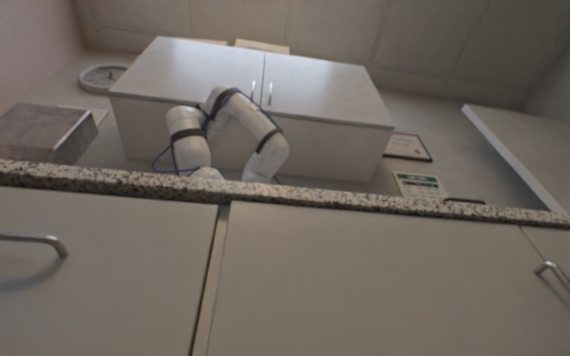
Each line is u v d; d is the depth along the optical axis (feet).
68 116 3.951
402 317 1.243
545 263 1.472
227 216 1.574
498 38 6.458
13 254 1.189
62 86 5.213
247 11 6.007
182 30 6.235
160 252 1.293
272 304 1.200
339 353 1.104
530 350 1.223
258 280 1.267
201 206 1.514
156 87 3.640
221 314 1.141
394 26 6.252
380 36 6.407
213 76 4.088
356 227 1.570
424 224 1.662
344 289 1.297
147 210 1.445
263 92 3.968
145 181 1.538
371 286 1.328
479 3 5.978
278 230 1.477
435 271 1.440
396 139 5.521
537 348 1.234
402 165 5.026
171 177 1.587
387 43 6.491
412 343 1.171
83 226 1.328
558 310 1.384
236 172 4.273
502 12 6.100
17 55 4.627
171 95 3.557
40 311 1.055
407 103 6.866
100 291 1.136
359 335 1.163
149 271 1.223
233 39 6.378
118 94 3.457
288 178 4.348
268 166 2.524
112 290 1.145
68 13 5.712
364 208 1.674
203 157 2.304
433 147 5.609
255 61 4.688
